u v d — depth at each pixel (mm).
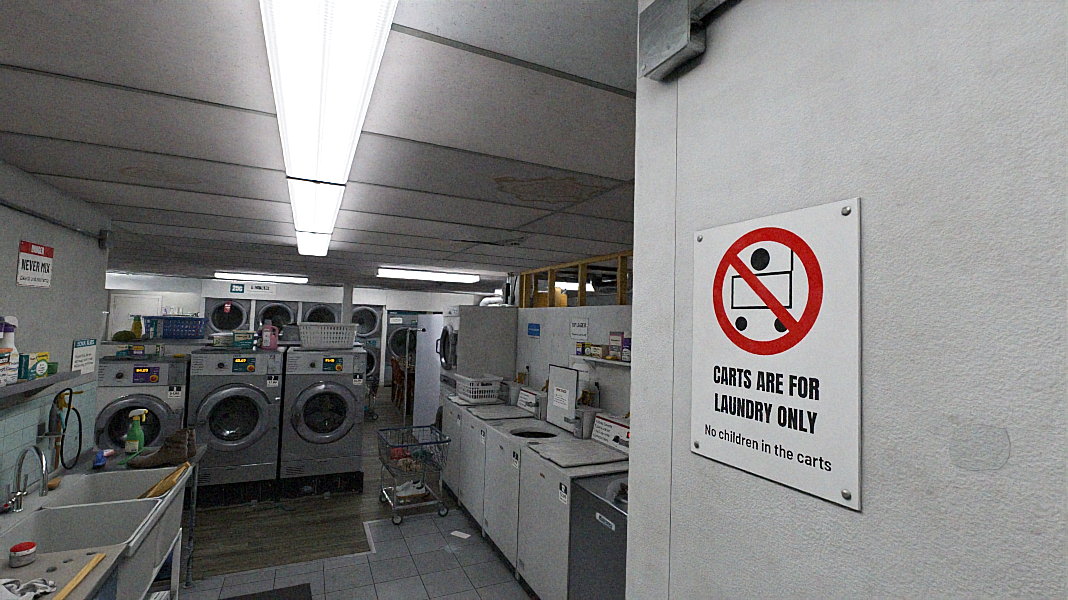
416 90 1208
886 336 430
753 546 544
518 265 4968
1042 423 333
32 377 1940
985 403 363
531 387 4740
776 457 520
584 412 3475
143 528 1885
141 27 966
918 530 398
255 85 1207
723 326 598
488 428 3802
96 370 2855
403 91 1216
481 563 3422
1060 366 327
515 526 3241
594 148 1571
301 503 4388
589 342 3970
